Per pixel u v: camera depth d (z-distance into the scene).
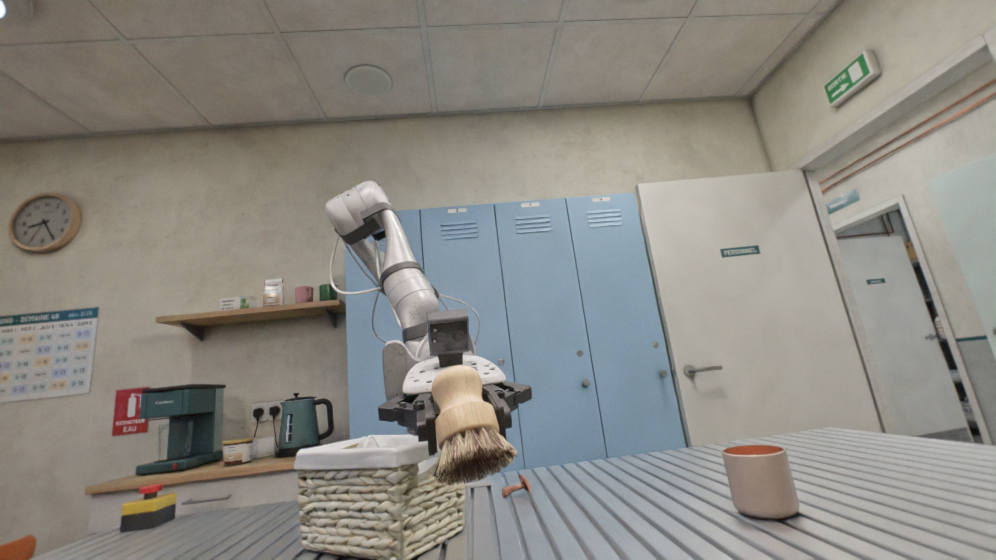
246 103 2.140
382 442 0.764
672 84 2.382
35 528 1.784
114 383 1.946
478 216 1.723
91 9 1.559
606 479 0.857
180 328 2.026
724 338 2.002
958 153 2.627
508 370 1.580
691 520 0.582
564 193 2.339
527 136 2.411
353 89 2.117
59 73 1.824
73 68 1.807
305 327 2.067
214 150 2.261
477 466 0.310
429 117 2.398
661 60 2.183
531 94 2.329
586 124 2.457
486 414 0.320
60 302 2.017
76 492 1.828
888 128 3.037
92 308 2.017
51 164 2.181
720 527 0.560
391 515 0.558
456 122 2.402
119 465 1.865
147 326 2.018
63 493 1.824
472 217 1.720
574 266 1.699
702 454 0.979
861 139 1.998
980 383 2.623
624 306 1.672
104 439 1.886
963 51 1.484
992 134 2.450
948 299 2.759
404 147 2.342
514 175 2.345
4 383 1.910
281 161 2.272
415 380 0.408
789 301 2.057
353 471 0.604
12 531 1.776
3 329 1.966
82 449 1.870
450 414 0.317
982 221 2.373
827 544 0.463
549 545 0.586
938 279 2.807
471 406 0.319
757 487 0.556
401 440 0.746
